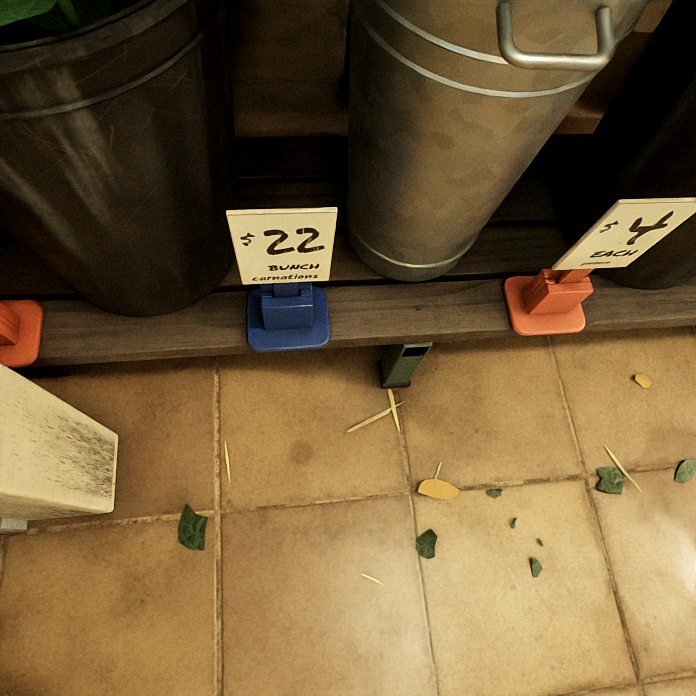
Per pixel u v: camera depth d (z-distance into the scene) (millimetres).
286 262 343
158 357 442
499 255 496
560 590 527
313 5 824
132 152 257
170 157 278
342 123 736
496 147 296
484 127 279
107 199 278
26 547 496
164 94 242
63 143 233
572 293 431
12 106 208
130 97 229
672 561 548
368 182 369
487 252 496
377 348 609
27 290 437
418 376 601
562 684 495
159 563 501
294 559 514
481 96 258
